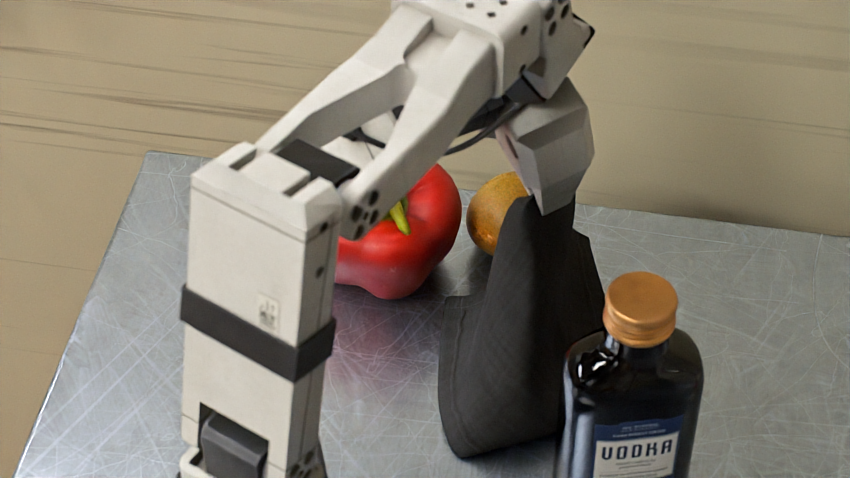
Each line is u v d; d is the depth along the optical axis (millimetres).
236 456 735
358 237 696
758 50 1029
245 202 667
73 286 1283
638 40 1039
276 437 720
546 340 918
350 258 950
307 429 728
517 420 911
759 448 928
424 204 959
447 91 722
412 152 703
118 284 1006
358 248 947
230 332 704
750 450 927
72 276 1275
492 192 995
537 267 903
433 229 955
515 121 814
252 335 697
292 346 689
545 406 914
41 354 1344
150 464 922
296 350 687
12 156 1199
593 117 1086
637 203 1130
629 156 1103
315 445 741
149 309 993
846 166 1078
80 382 958
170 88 1131
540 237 906
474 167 1132
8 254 1270
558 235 922
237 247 681
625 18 1030
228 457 740
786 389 954
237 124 1142
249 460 733
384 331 982
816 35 1015
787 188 1099
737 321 986
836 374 961
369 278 962
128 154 1179
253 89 1119
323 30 1075
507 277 907
